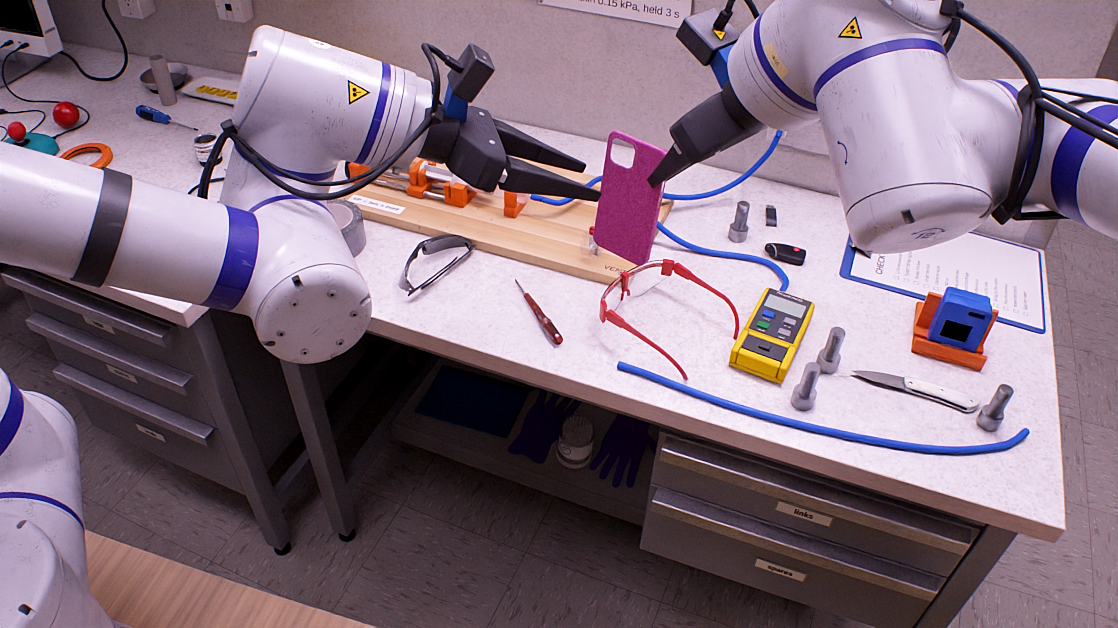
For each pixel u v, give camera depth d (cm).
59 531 77.0
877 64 52.7
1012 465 94.5
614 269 118.5
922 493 92.7
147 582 98.7
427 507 179.0
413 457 189.4
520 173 77.5
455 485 183.7
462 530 174.7
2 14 166.0
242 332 141.1
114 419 159.7
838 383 104.6
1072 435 197.0
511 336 110.1
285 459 187.7
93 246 55.0
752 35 63.2
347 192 68.9
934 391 102.0
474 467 187.7
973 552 99.7
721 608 161.7
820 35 56.0
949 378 105.6
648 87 139.8
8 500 75.3
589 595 163.6
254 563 166.6
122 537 169.6
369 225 128.7
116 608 95.7
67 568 73.0
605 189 89.9
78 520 81.8
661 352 102.6
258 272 63.5
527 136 85.8
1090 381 211.9
